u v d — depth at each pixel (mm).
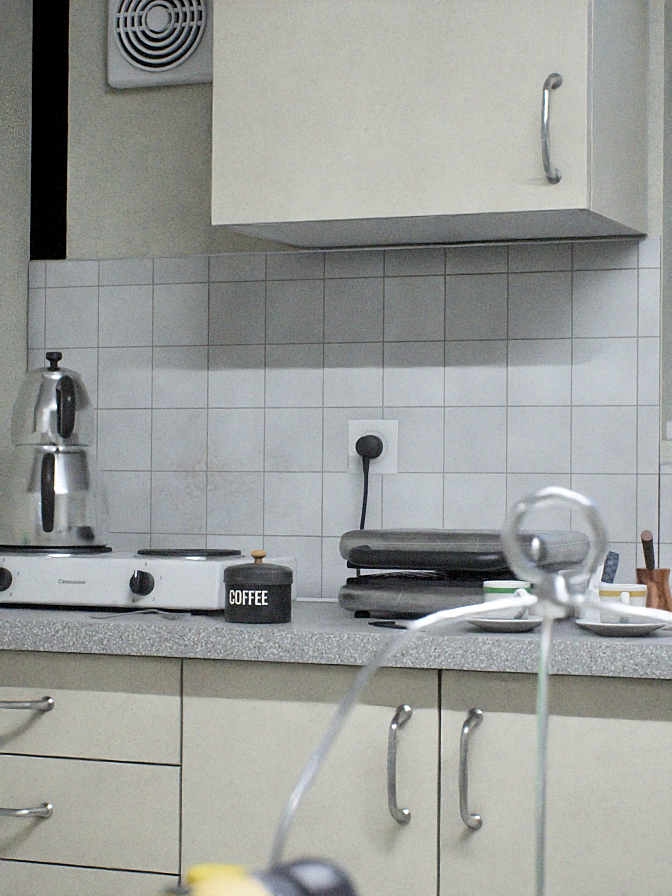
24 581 3043
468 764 2608
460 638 2573
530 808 2576
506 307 3195
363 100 2962
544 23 2861
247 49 3034
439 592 2851
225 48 3048
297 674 2700
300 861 838
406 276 3260
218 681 2744
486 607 1176
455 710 2616
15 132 3493
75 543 3113
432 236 3158
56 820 2834
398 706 2643
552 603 1184
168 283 3421
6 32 3467
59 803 2833
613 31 2946
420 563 2795
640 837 2521
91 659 2818
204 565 2937
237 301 3372
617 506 3122
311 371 3319
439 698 2630
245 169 3032
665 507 3094
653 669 2478
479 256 3214
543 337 3172
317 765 1127
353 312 3293
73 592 3009
